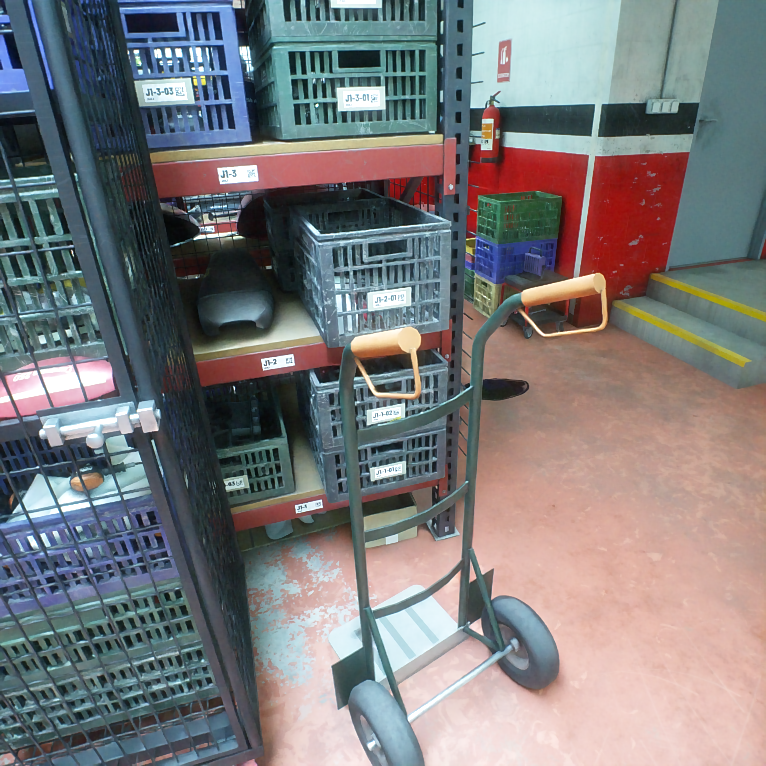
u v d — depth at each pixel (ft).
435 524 6.658
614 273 11.931
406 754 3.628
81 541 2.571
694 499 6.867
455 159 4.387
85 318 2.718
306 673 4.938
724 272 12.182
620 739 4.270
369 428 3.337
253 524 5.518
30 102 1.786
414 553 6.256
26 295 2.952
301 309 5.423
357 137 4.170
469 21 3.937
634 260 11.934
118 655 3.613
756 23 10.427
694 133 10.893
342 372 2.960
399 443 6.071
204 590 2.920
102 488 3.496
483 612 4.849
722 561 5.908
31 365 2.470
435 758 4.219
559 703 4.575
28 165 3.532
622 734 4.305
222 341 4.737
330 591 5.800
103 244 1.985
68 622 3.384
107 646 3.734
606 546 6.213
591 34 10.084
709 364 9.925
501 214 11.580
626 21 9.403
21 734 3.731
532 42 11.930
